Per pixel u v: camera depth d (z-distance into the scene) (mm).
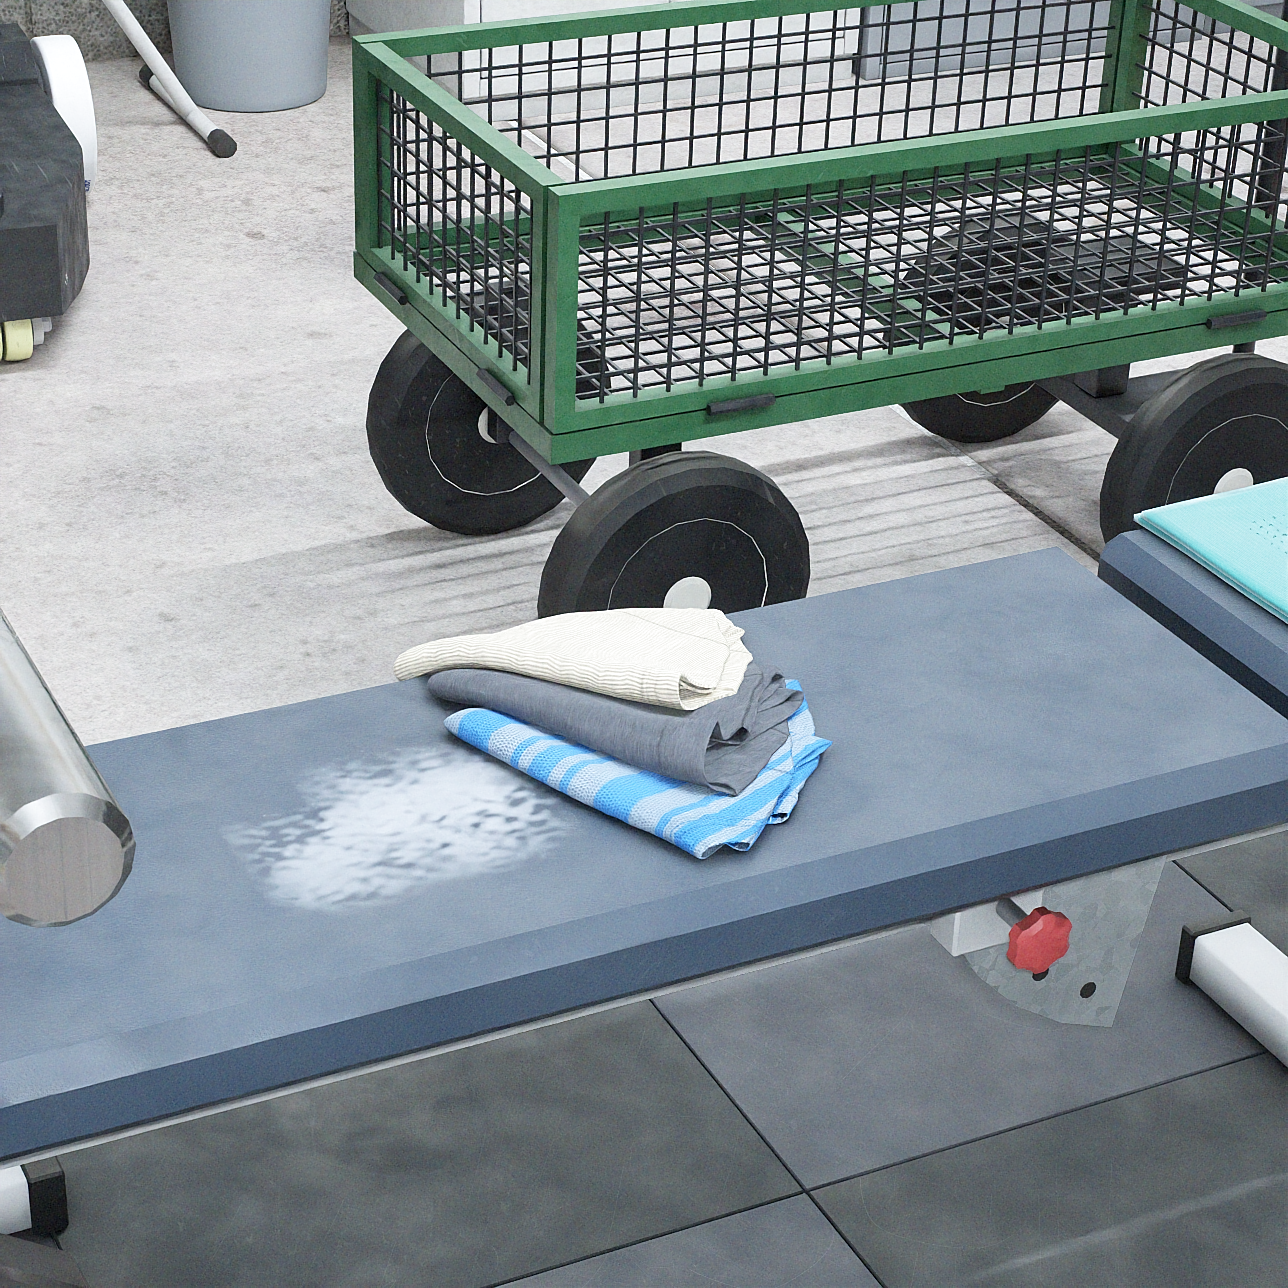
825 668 1599
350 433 2943
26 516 2747
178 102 3761
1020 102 4009
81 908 481
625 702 1520
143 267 3335
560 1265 1816
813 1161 1915
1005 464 2931
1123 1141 1946
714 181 2196
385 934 1353
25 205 3024
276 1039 1302
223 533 2729
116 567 2659
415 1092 1967
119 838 478
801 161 2228
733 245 3467
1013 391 2950
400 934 1354
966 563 2727
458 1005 1342
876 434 2986
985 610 1668
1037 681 1594
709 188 2197
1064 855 1484
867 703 1566
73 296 3103
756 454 2931
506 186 3626
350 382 3059
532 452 2608
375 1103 1954
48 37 3457
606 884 1398
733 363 2293
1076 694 1583
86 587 2622
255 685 2472
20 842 470
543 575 2337
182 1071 1286
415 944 1347
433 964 1338
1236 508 1777
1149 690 1590
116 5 3660
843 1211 1871
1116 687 1591
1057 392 2800
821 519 2802
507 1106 1957
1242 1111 1980
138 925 1353
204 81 3838
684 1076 1993
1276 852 2279
